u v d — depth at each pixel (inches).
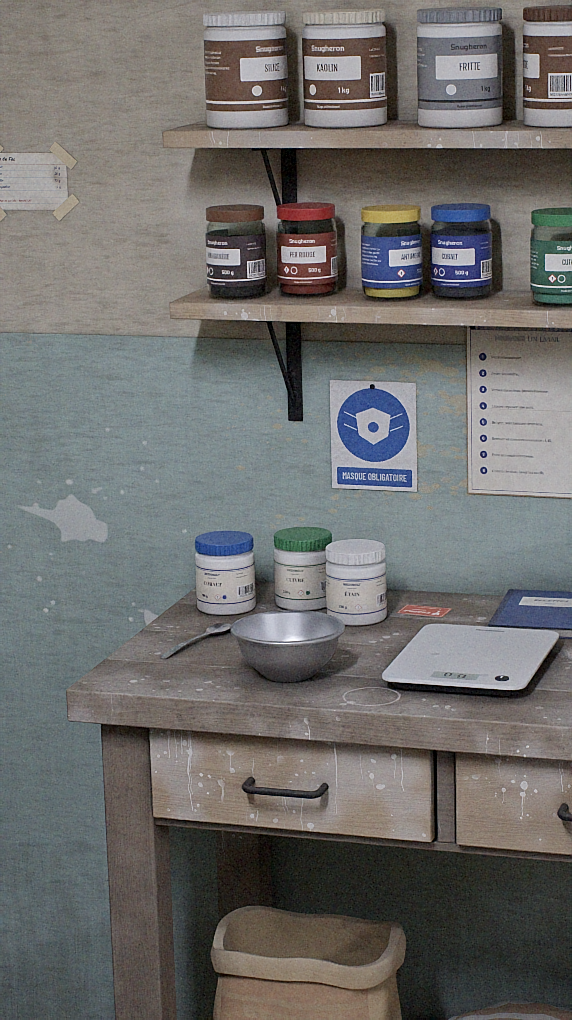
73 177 140.56
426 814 120.48
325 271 133.16
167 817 125.01
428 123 128.00
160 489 143.45
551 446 135.37
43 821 151.36
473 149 132.94
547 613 132.37
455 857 143.30
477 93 126.85
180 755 123.91
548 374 134.43
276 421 140.16
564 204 132.13
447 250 130.26
